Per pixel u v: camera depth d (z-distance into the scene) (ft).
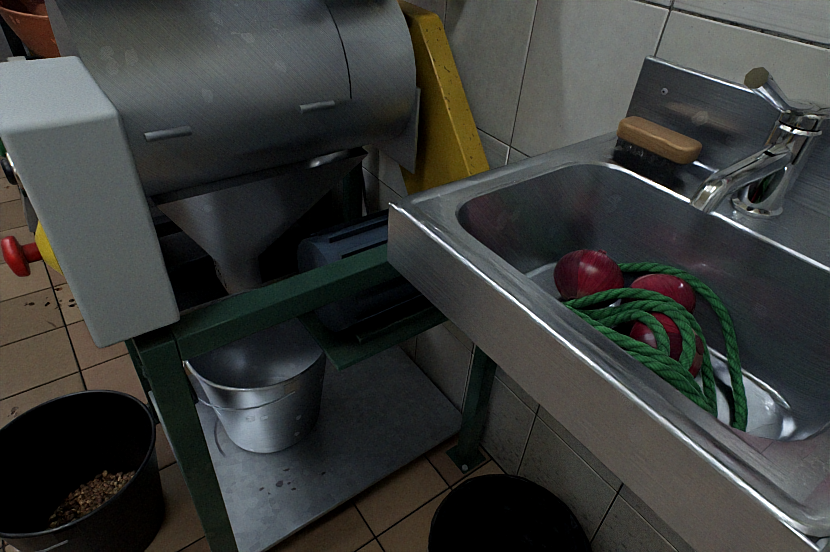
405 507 3.863
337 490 3.580
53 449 3.526
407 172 3.248
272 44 2.219
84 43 1.892
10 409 4.306
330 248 2.524
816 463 1.050
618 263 2.114
